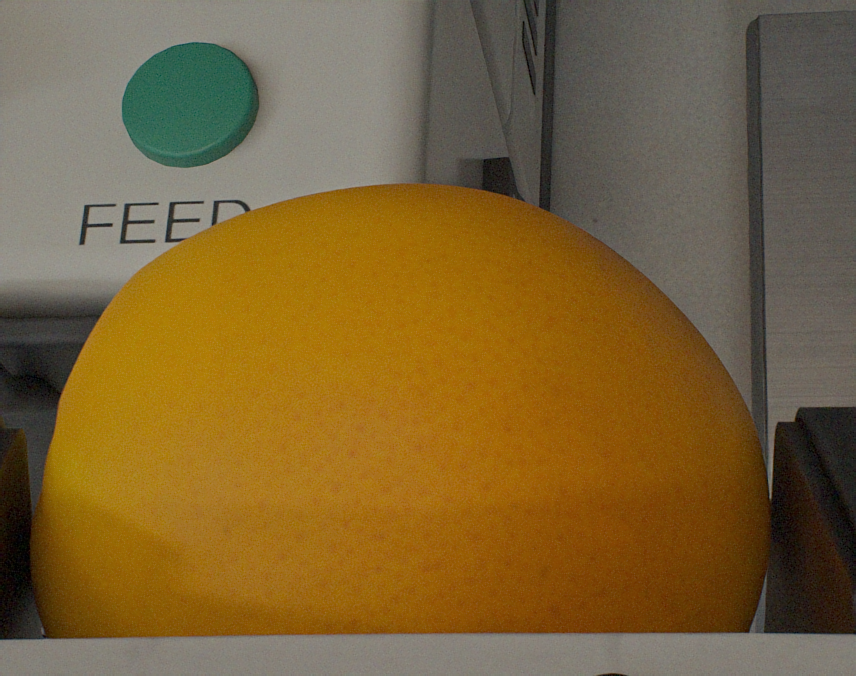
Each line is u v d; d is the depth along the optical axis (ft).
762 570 0.611
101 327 0.605
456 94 1.293
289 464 0.545
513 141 1.582
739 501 0.594
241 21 1.206
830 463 0.581
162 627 0.561
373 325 0.557
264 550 0.545
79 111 1.197
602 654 0.397
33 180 1.181
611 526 0.556
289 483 0.544
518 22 1.618
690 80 1.882
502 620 0.545
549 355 0.563
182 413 0.559
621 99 1.886
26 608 0.629
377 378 0.549
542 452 0.550
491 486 0.544
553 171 1.865
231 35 1.202
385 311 0.560
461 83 1.315
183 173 1.166
